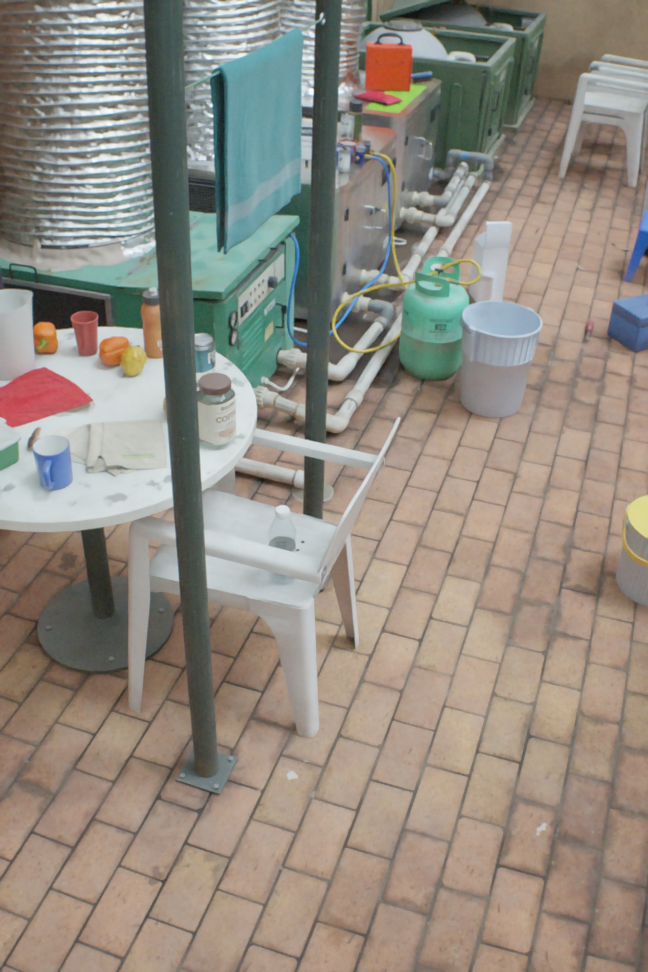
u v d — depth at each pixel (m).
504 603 2.978
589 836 2.306
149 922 2.093
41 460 2.097
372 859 2.248
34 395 2.441
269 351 3.901
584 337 4.430
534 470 3.555
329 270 2.446
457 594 3.006
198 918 2.107
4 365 2.493
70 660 2.709
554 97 8.011
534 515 3.337
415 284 3.908
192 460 1.858
